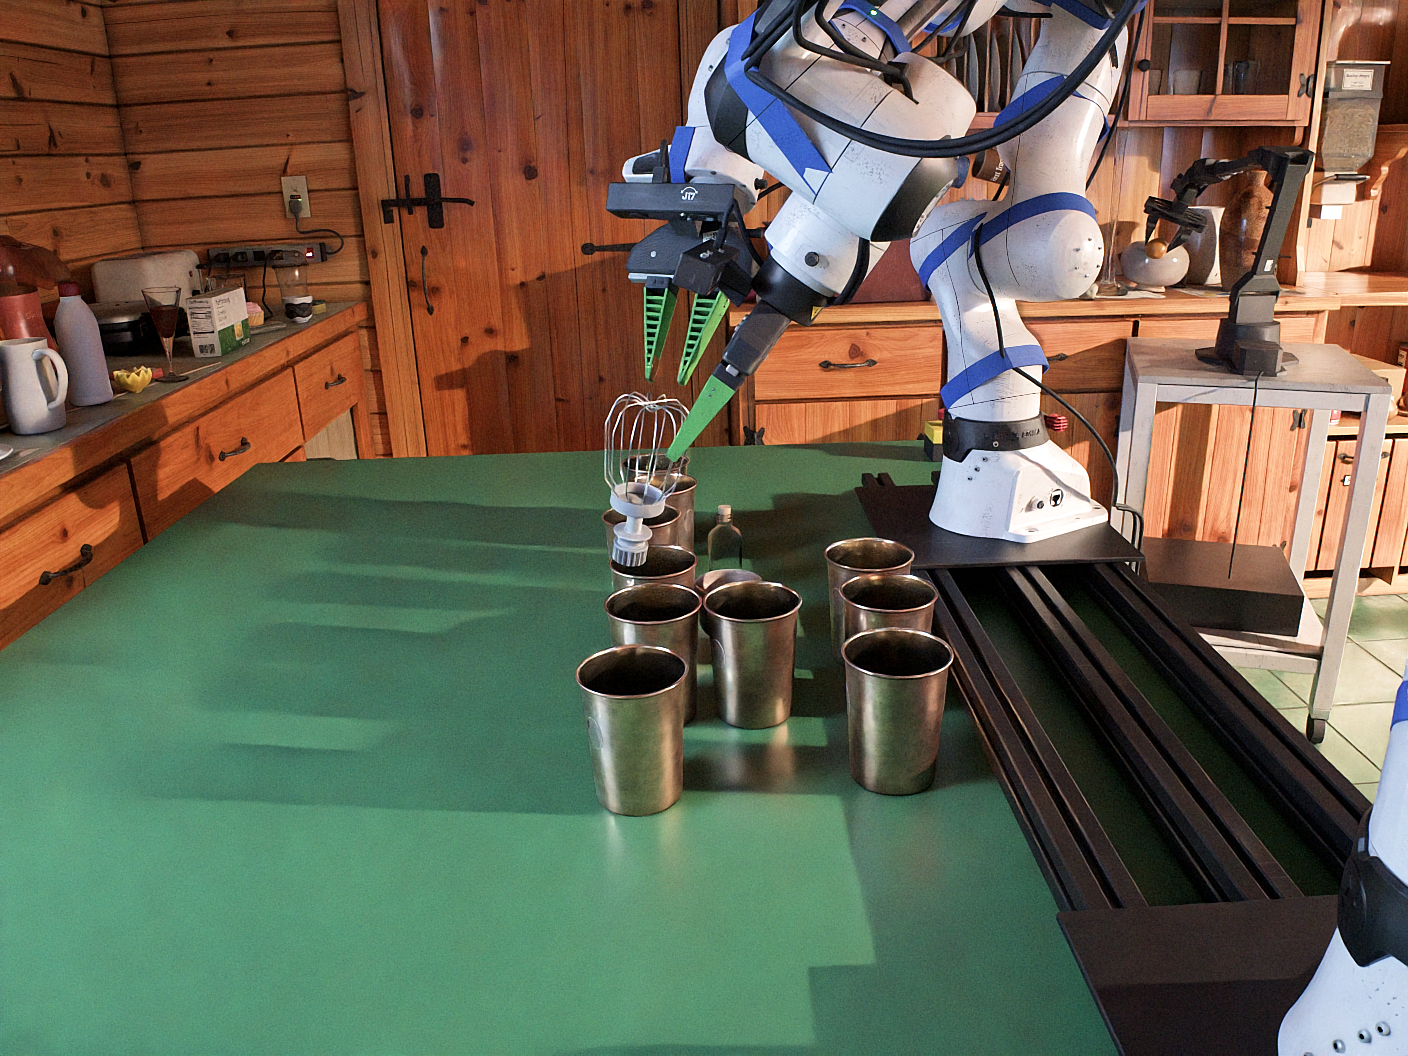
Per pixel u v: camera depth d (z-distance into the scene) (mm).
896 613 899
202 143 2807
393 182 2840
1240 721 841
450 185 2848
